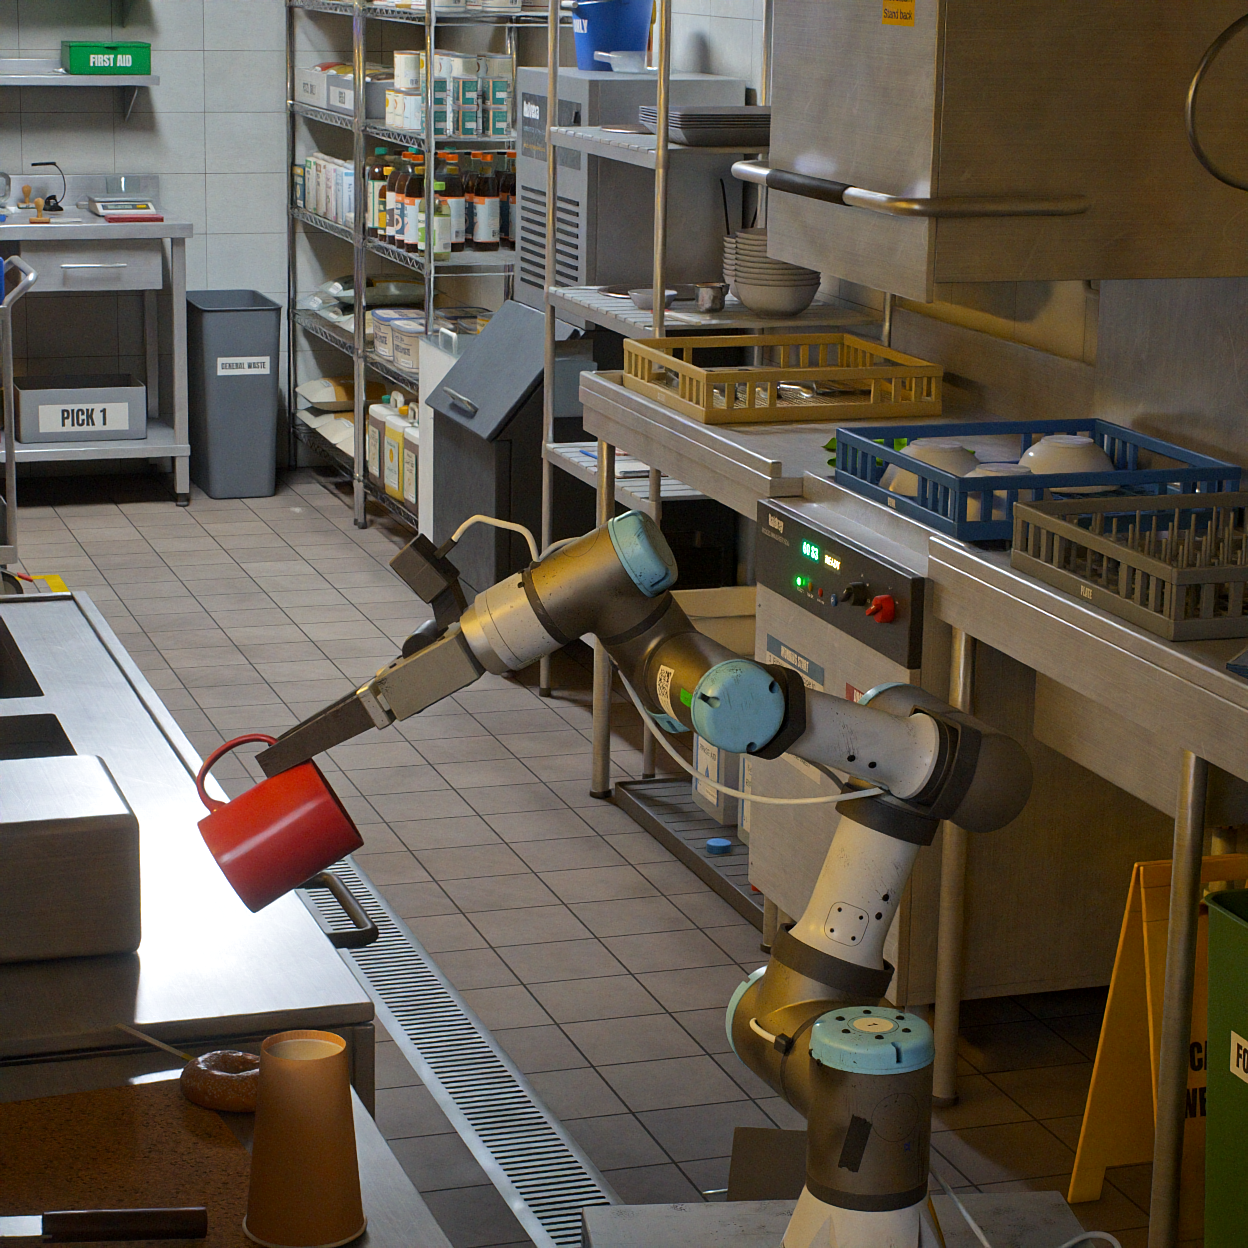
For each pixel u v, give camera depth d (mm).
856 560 4702
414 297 9436
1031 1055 4878
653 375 6130
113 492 9583
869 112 4565
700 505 7320
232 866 2156
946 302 6139
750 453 5198
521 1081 4714
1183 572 3944
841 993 2213
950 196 4381
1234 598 3979
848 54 4631
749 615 6459
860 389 6007
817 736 2074
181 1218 2084
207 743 6654
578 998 5101
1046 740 4436
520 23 8944
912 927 4638
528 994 5116
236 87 9740
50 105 9565
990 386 5868
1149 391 5074
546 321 6911
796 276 6314
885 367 5760
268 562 8567
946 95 4343
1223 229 4536
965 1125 4584
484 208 8433
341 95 9082
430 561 2134
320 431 9620
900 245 4481
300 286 9955
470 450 7340
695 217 7148
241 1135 2288
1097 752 4281
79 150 9626
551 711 6982
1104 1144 4270
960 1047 4907
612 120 7028
